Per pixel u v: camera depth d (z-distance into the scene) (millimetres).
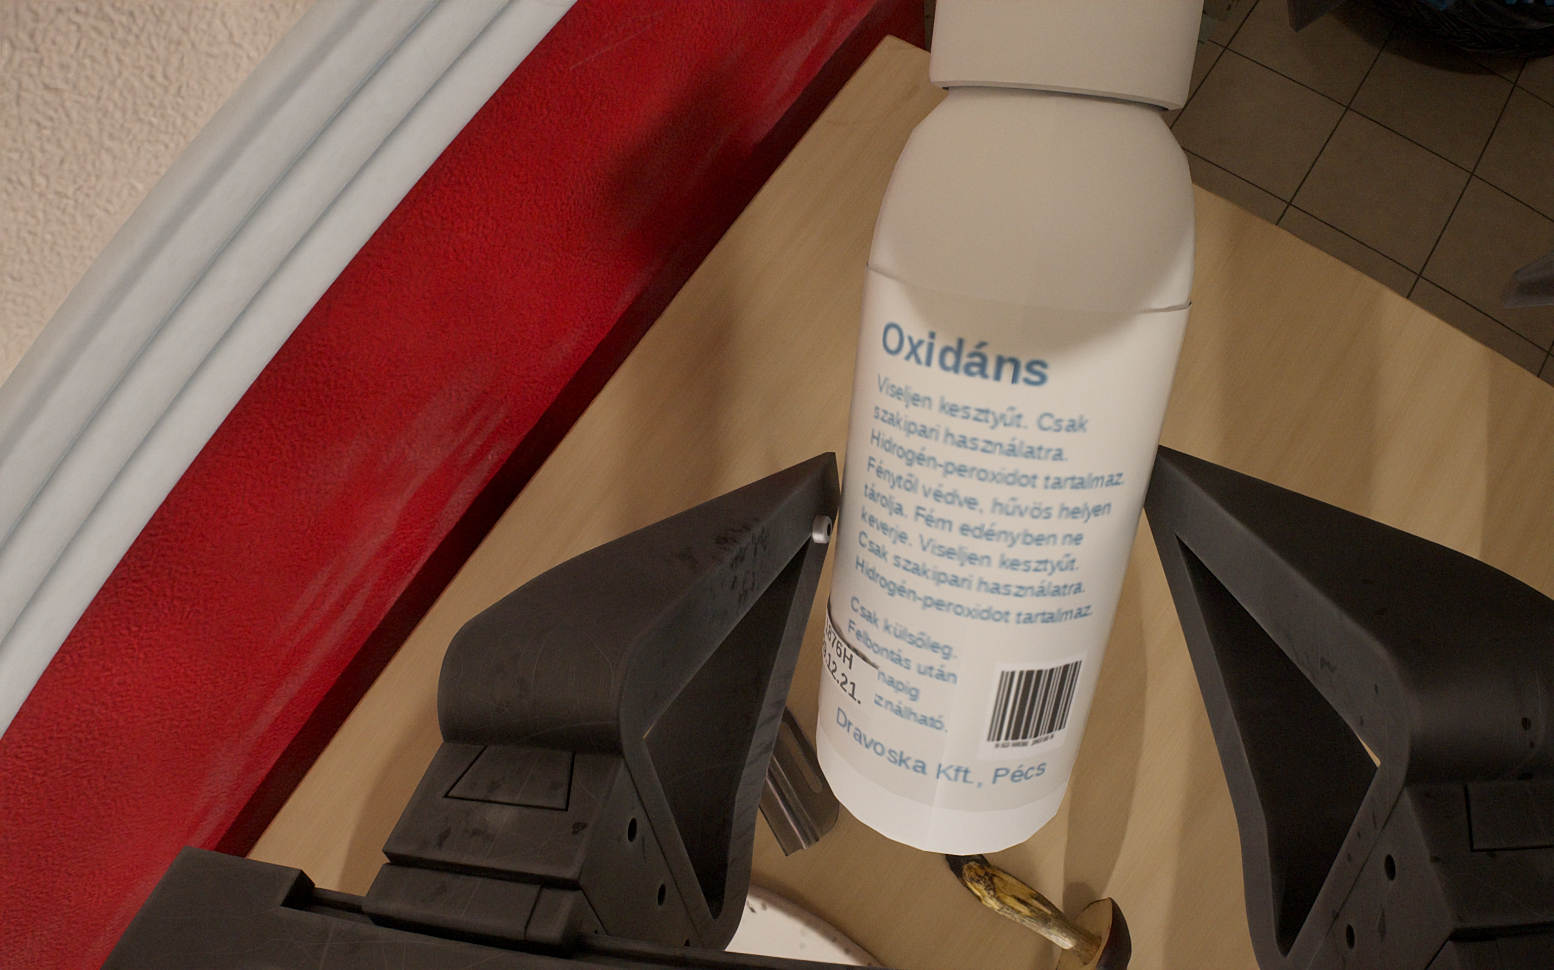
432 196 269
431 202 270
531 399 377
